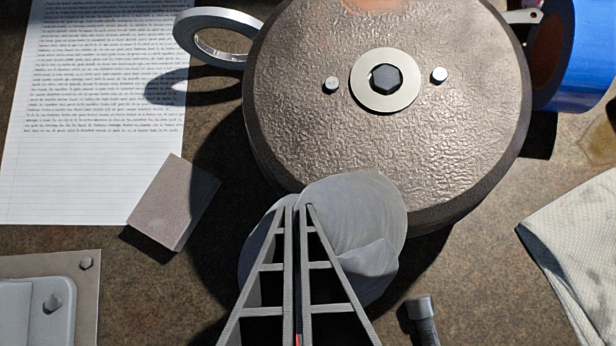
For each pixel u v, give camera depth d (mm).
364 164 378
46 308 506
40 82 599
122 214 548
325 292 114
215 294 519
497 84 389
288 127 390
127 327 515
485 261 511
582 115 547
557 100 470
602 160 532
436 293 506
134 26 612
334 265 108
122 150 568
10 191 563
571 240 490
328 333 102
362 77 394
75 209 553
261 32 419
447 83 392
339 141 384
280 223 125
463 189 368
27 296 500
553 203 512
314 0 419
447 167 374
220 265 527
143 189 554
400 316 502
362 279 172
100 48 606
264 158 390
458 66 395
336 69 401
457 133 380
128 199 552
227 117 572
